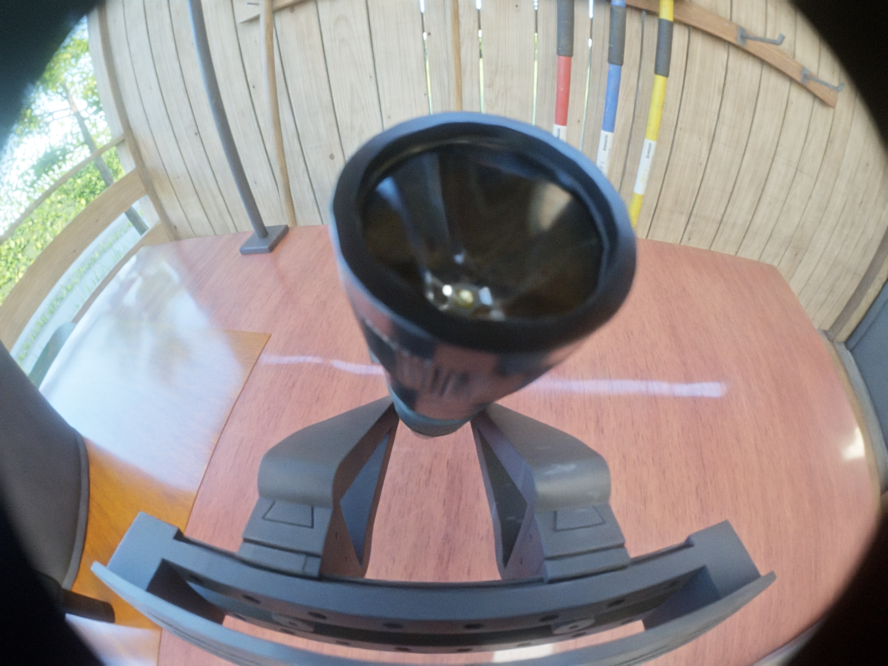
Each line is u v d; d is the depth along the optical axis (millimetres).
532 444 83
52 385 271
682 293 318
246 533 54
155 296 386
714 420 215
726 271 343
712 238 927
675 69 564
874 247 577
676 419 222
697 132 680
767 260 911
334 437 84
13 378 111
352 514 93
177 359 295
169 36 529
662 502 181
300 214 1121
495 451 99
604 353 272
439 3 564
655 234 980
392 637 55
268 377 276
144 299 385
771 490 160
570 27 486
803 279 902
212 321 333
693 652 98
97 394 262
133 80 619
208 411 251
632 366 261
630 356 268
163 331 329
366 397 259
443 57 685
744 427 204
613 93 586
